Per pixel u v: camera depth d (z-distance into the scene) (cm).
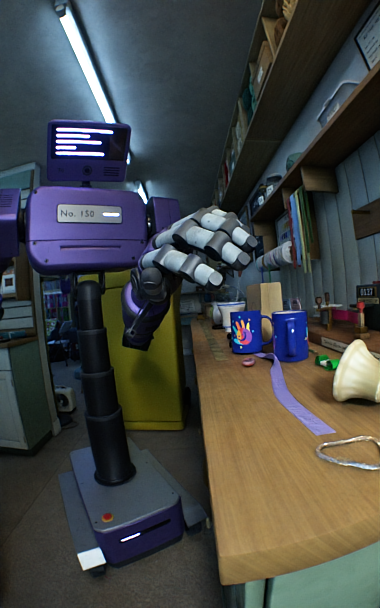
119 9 73.4
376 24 42.0
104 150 93.5
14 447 153.4
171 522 86.5
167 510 85.8
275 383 41.7
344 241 91.2
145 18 81.2
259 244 210.3
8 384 152.3
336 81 73.6
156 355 203.8
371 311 59.3
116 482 100.1
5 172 187.1
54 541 86.7
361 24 48.7
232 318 66.2
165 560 82.4
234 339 65.7
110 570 75.3
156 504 87.3
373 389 25.5
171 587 68.6
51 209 86.7
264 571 12.0
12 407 152.7
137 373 205.5
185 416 218.3
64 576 68.1
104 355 103.9
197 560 82.0
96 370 101.1
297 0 46.8
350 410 27.9
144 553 79.8
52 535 90.2
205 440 26.6
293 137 121.3
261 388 40.4
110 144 92.9
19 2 53.1
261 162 163.1
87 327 101.2
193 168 251.4
